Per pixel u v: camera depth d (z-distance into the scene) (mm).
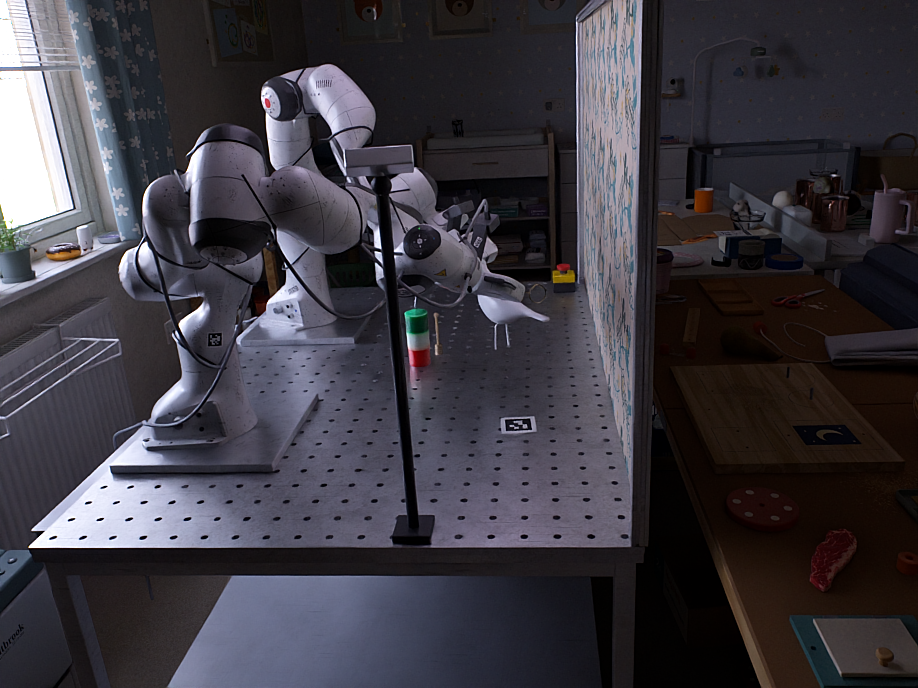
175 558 1192
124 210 2519
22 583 1502
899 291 1889
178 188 1157
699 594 2055
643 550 1122
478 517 1216
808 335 1804
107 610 2131
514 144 4678
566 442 1438
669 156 4731
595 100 1816
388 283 1043
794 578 985
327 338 2020
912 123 4961
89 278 2490
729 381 1535
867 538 1056
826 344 1678
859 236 2564
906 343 1567
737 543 1061
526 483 1312
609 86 1467
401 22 4931
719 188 5151
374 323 2172
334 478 1358
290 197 1132
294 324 2114
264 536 1201
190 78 3282
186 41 3254
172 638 2010
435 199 1747
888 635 862
